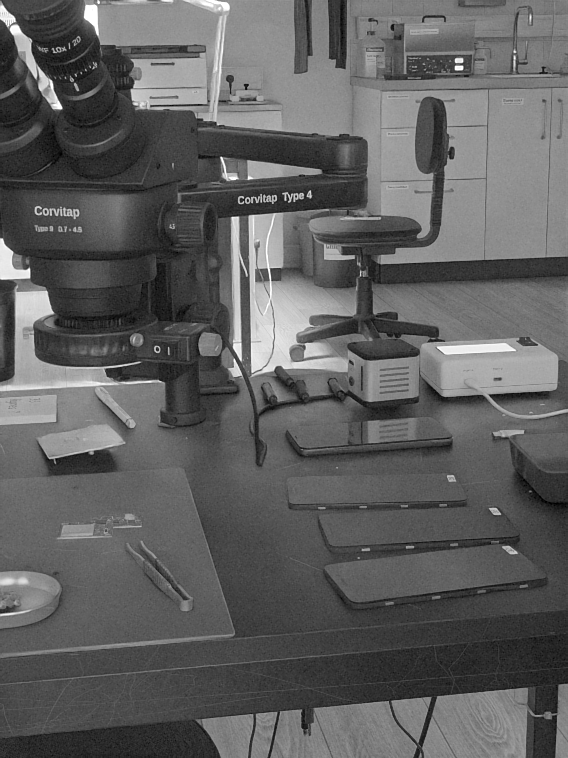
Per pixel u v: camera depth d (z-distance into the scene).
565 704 2.303
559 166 6.019
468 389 1.422
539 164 6.001
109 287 0.972
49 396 1.431
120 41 6.161
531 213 6.050
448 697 2.332
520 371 1.427
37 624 0.893
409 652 0.904
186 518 1.084
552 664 0.926
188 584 0.955
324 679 0.898
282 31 6.275
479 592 0.940
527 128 5.951
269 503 1.124
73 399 1.449
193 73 5.830
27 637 0.874
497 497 1.132
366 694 0.907
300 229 6.267
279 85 6.333
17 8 0.827
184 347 0.981
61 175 0.947
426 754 2.150
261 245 6.078
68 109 0.910
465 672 0.915
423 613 0.910
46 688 0.866
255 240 4.936
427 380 1.469
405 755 2.148
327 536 1.036
